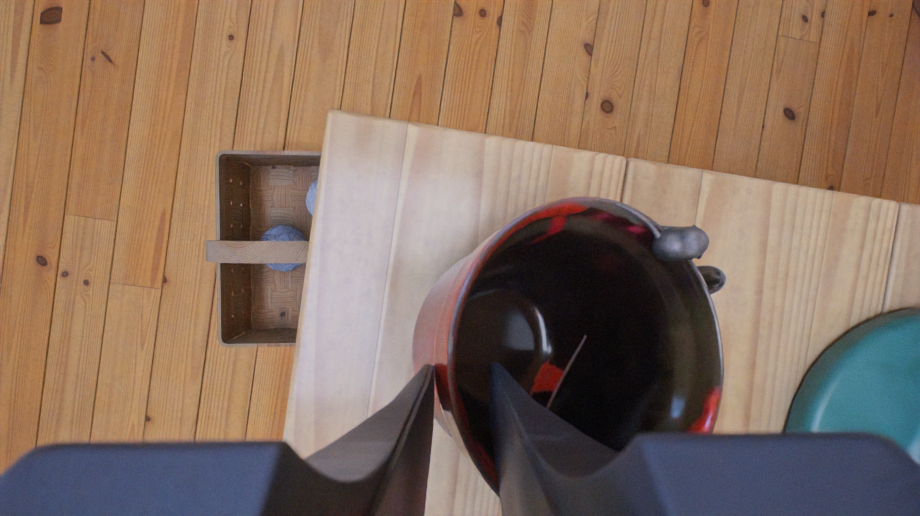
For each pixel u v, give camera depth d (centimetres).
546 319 22.9
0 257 89.8
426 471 12.5
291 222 93.3
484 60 95.4
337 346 22.9
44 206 90.1
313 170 93.3
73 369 91.6
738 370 24.5
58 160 90.0
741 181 24.2
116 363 92.2
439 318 14.5
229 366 93.9
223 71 91.7
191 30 90.9
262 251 65.1
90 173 90.5
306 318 22.8
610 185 23.7
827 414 23.1
